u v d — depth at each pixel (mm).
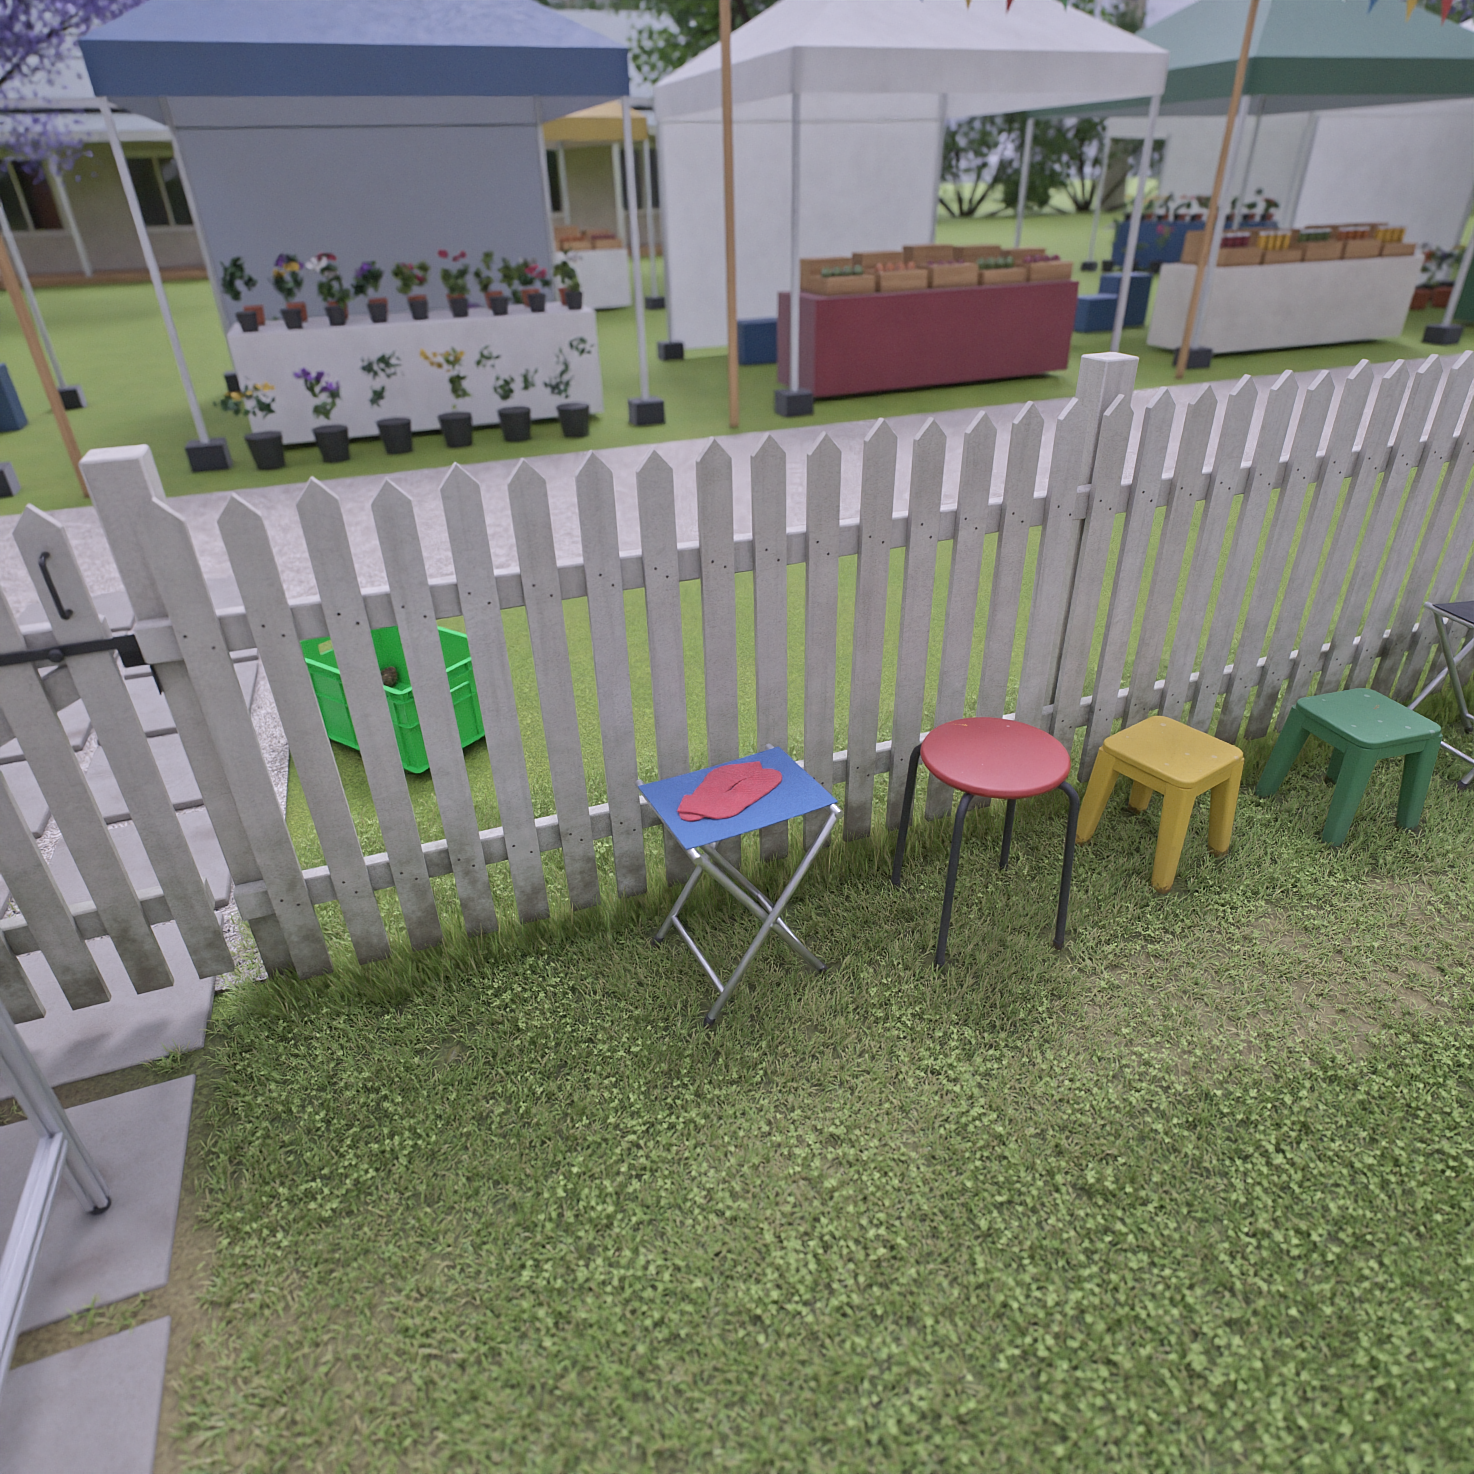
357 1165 1701
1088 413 2164
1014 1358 1398
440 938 2109
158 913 1932
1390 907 2224
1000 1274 1489
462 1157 1704
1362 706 2438
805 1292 1488
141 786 1781
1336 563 2561
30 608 4041
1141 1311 1420
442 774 1922
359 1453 1313
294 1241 1564
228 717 1718
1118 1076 1828
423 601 1743
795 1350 1415
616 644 1922
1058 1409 1339
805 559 2004
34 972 2137
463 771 1935
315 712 1770
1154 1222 1573
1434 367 2351
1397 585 2694
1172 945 2133
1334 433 2348
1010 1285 1469
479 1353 1422
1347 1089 1790
